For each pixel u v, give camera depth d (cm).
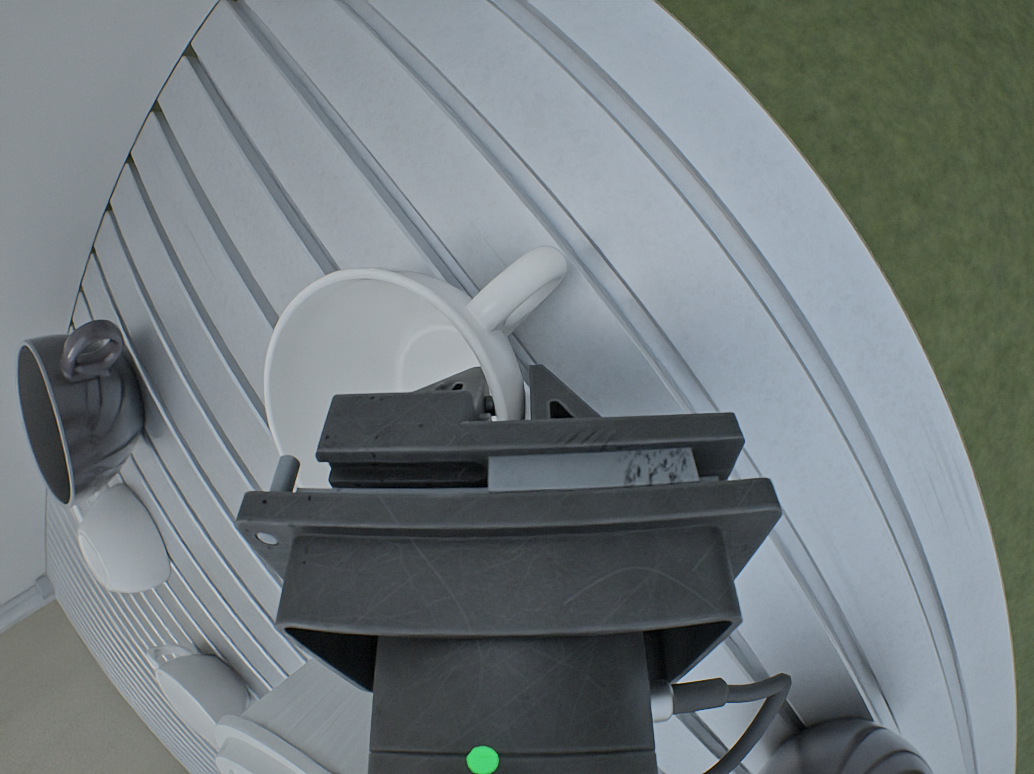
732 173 15.1
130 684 57.9
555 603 7.7
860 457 17.1
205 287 24.0
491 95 16.9
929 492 15.3
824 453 16.5
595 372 18.6
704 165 15.4
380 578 8.0
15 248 20.4
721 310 16.5
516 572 8.1
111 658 57.8
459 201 18.4
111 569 29.1
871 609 17.2
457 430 9.8
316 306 15.8
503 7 16.7
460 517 8.4
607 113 15.9
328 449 9.5
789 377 16.3
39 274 24.4
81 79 15.9
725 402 17.3
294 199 20.7
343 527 8.4
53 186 20.2
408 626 7.4
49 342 21.6
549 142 16.8
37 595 61.0
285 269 21.8
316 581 7.9
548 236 17.8
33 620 72.6
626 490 8.7
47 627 75.4
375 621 7.4
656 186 16.1
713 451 9.8
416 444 9.6
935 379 14.3
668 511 8.4
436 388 13.1
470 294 20.6
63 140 18.2
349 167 19.5
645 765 6.8
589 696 7.1
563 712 6.7
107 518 30.1
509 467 9.5
